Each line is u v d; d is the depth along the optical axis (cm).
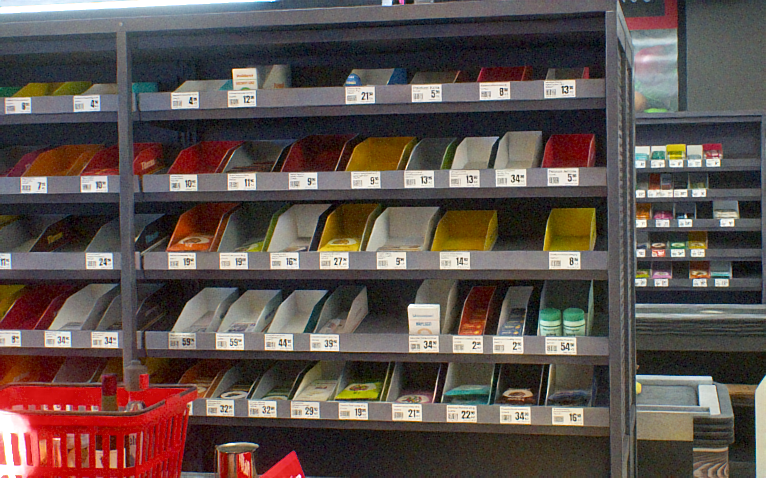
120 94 258.9
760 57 826.1
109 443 213.5
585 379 272.6
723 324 541.7
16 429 215.8
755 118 602.5
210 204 287.9
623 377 269.5
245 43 261.2
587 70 266.6
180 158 276.7
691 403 336.0
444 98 252.0
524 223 276.5
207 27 254.5
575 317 248.9
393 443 283.9
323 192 259.7
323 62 285.4
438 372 279.3
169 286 294.5
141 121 295.1
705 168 607.4
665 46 896.6
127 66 258.8
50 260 271.8
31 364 295.9
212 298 289.8
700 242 620.5
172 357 268.0
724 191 604.5
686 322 545.7
